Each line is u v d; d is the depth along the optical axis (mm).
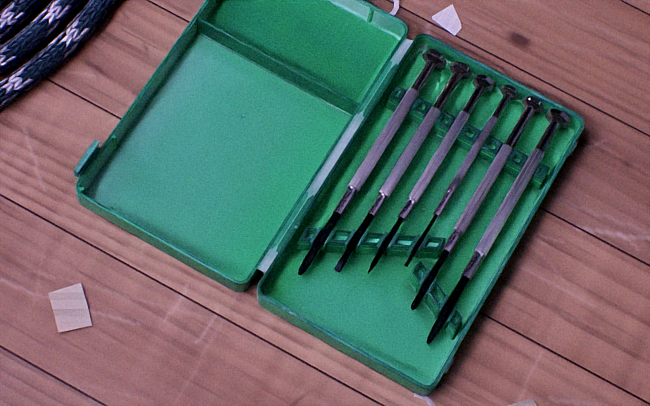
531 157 642
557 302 629
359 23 666
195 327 613
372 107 643
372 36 664
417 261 629
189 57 653
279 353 612
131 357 606
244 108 647
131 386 602
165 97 646
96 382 601
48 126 639
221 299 618
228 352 610
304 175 638
